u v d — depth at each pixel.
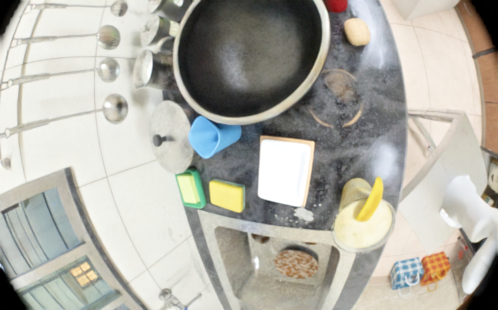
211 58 0.306
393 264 0.893
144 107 0.409
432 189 0.296
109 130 0.319
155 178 0.443
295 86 0.262
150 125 0.382
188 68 0.277
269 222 0.387
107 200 0.304
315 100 0.282
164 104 0.340
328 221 0.317
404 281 0.715
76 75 0.218
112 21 0.263
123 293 0.335
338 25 0.222
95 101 0.277
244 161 0.380
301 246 0.558
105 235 0.281
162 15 0.325
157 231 0.428
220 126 0.290
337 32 0.227
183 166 0.351
